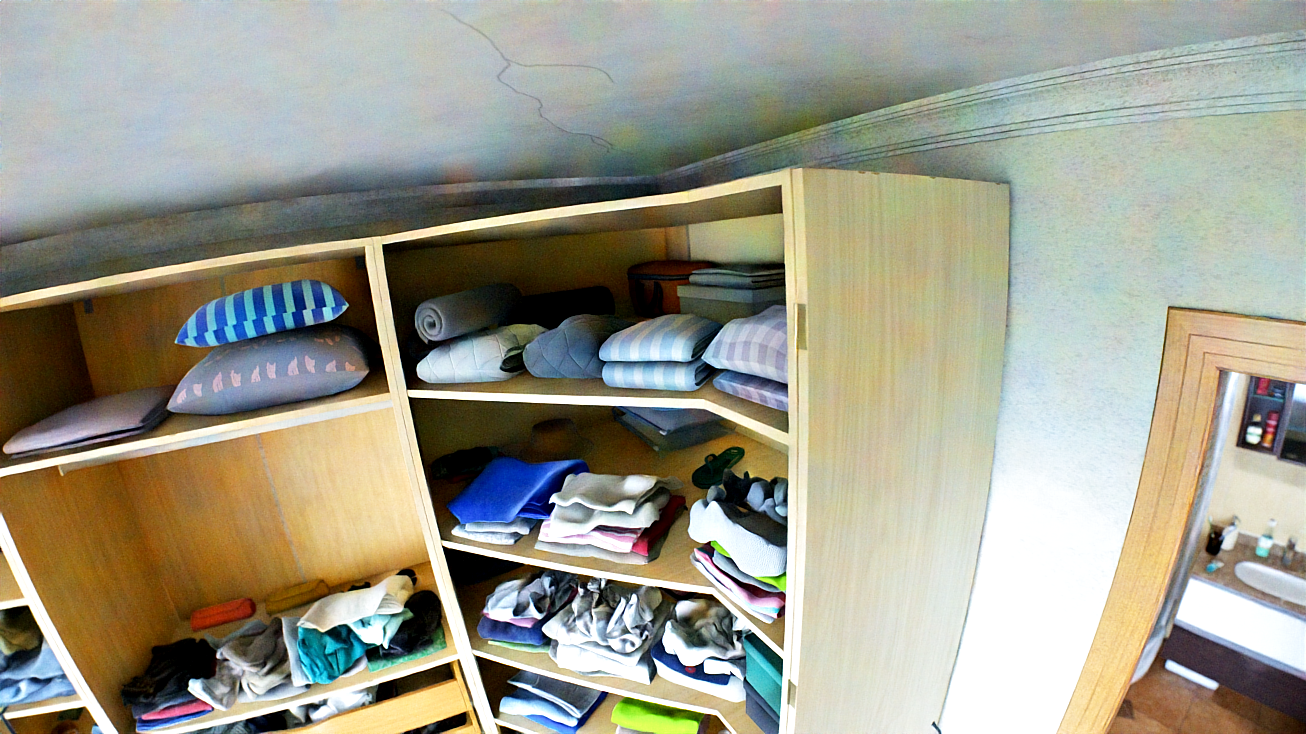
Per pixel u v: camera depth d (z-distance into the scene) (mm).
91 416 849
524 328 1262
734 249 1633
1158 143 606
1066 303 800
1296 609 1260
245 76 486
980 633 1042
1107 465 765
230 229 1307
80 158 564
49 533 846
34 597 745
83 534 978
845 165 1201
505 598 1332
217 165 820
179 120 555
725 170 1573
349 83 587
